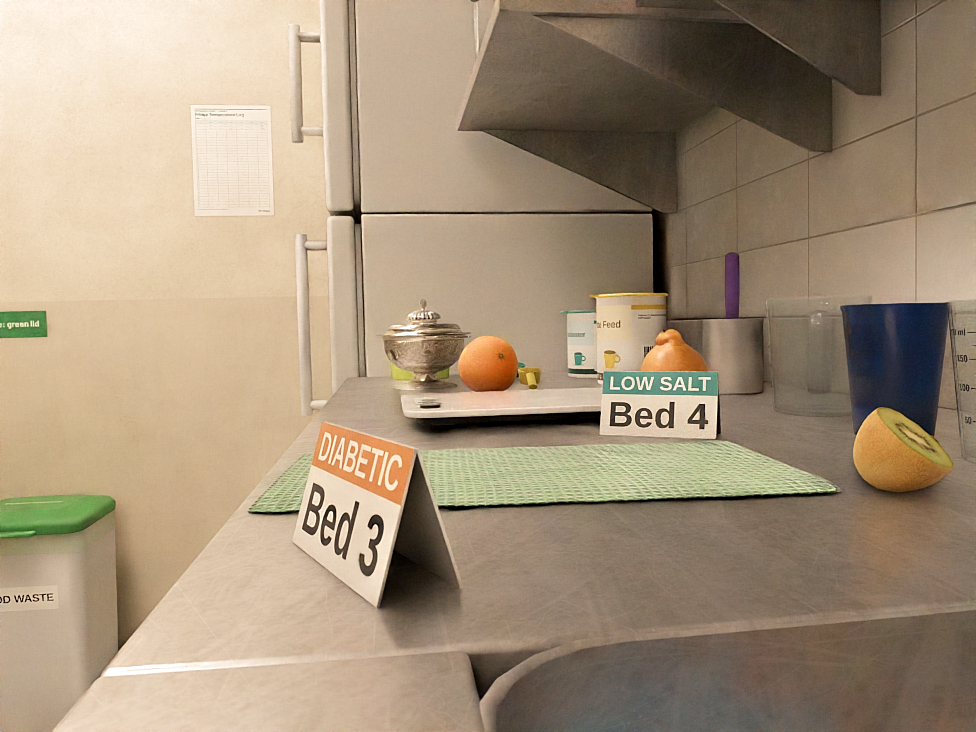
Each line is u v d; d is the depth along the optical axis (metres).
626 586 0.253
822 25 0.786
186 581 0.267
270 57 2.007
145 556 2.036
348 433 0.291
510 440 0.578
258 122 2.012
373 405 0.859
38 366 1.972
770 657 0.220
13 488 1.980
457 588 0.255
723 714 0.219
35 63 1.929
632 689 0.215
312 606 0.241
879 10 0.794
